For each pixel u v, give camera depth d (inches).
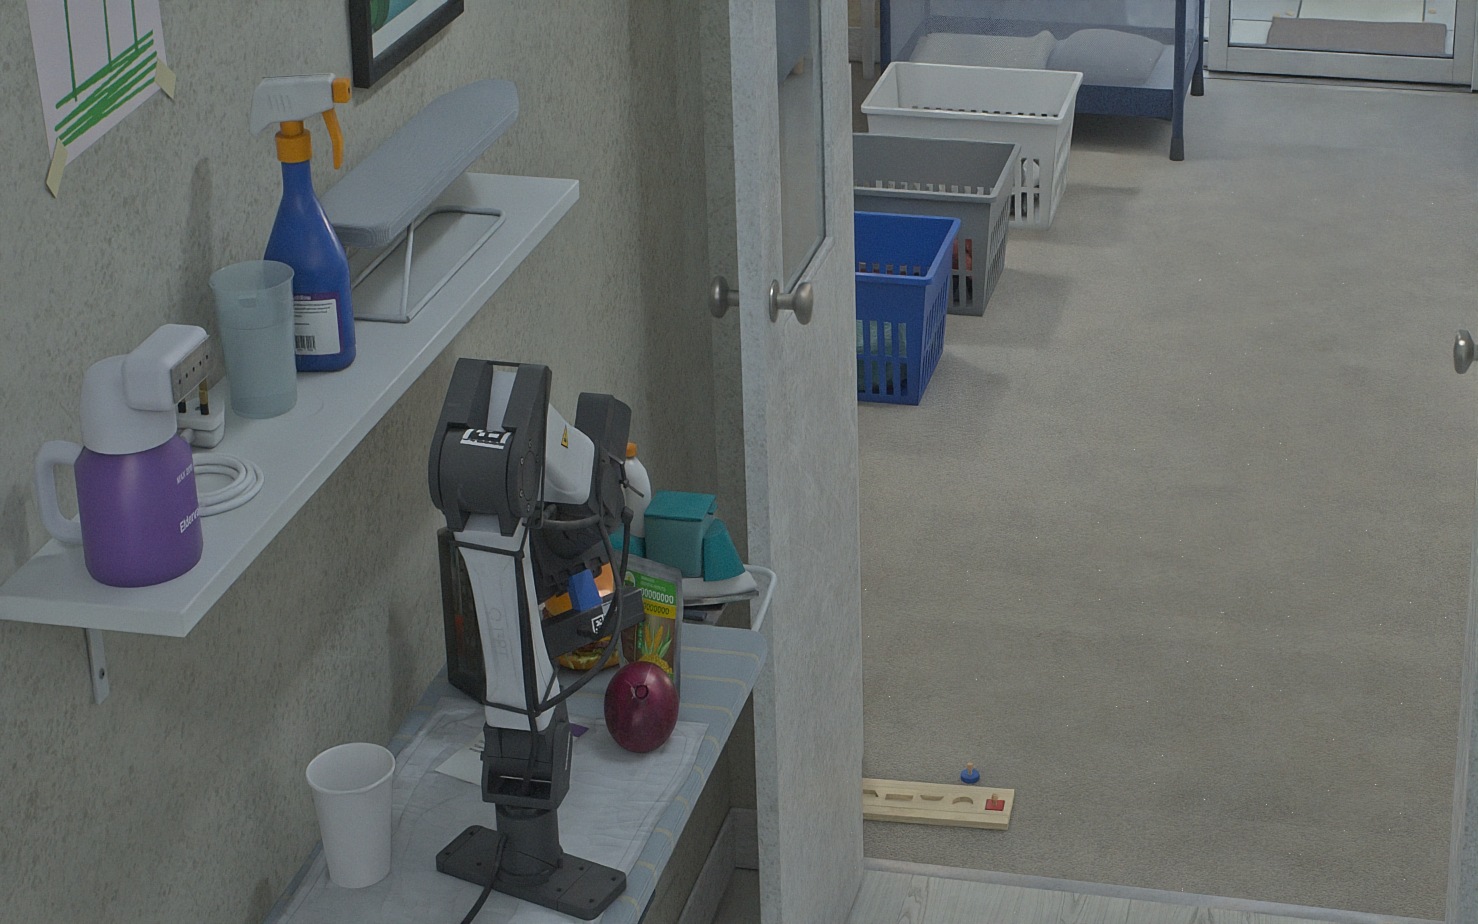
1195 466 229.64
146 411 79.63
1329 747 188.01
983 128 278.31
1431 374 247.47
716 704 113.29
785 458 144.09
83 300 85.08
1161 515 221.12
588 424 105.30
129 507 79.87
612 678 109.51
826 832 160.60
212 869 97.00
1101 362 250.16
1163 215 286.22
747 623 168.21
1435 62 326.16
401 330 99.13
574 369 135.46
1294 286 267.51
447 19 113.23
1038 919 169.32
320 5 101.84
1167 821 179.49
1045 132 277.16
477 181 114.12
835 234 153.20
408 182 100.77
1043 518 220.66
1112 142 308.35
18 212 80.82
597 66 136.23
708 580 122.25
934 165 270.79
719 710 112.84
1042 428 236.79
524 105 125.55
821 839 159.29
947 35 322.04
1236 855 175.80
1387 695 194.51
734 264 159.73
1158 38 323.27
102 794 88.34
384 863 101.30
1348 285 267.72
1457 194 292.06
